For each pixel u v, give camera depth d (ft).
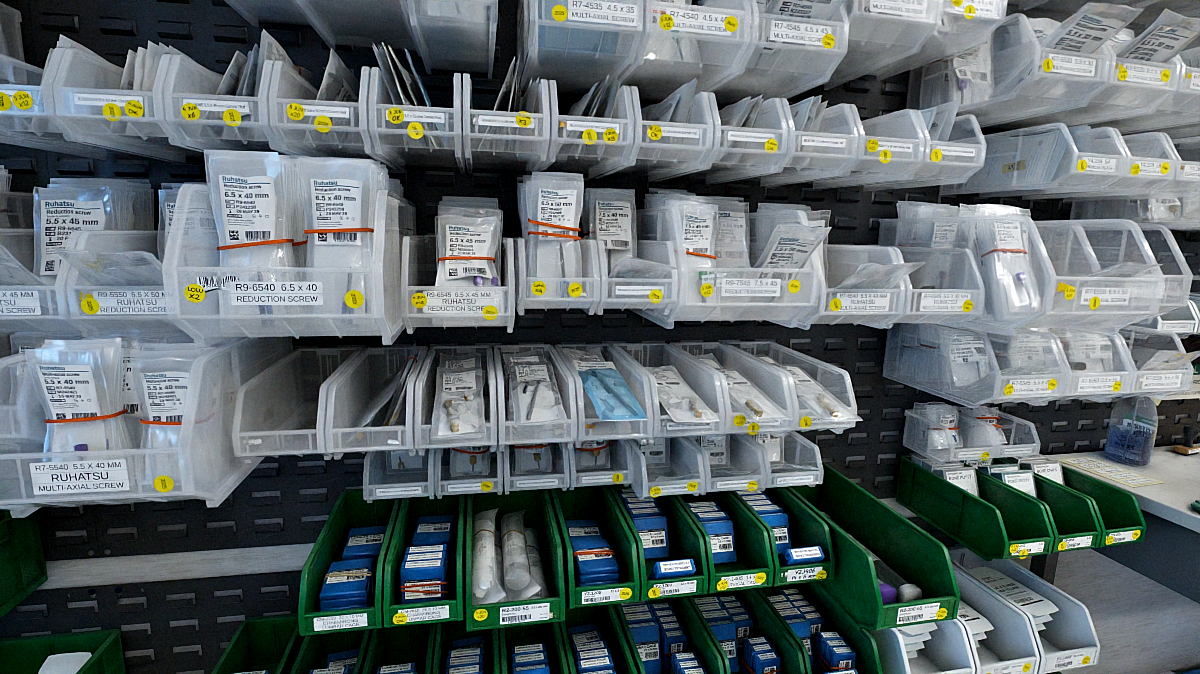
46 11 2.639
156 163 2.836
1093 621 4.737
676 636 3.453
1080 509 3.410
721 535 3.155
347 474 3.284
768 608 3.501
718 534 3.153
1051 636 3.765
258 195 2.052
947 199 3.728
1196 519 3.235
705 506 3.367
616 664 3.330
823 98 3.474
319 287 1.948
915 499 3.874
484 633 3.576
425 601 2.722
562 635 3.397
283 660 2.976
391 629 3.447
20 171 2.713
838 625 3.549
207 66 2.810
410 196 3.102
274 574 3.296
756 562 3.021
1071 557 4.558
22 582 2.852
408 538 3.223
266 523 3.255
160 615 3.206
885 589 2.921
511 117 2.283
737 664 3.457
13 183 2.727
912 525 3.034
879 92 3.539
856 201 3.615
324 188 2.107
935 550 2.877
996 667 3.328
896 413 3.927
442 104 3.056
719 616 3.567
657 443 3.400
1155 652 4.970
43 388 2.049
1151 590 4.820
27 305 2.056
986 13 2.618
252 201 2.055
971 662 3.298
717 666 3.069
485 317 2.395
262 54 2.174
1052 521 3.275
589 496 3.558
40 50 2.660
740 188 3.434
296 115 2.130
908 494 3.938
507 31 3.059
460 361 3.141
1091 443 4.374
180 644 3.255
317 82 2.920
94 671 2.955
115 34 2.707
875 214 3.674
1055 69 2.738
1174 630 4.972
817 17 2.494
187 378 2.160
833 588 3.043
